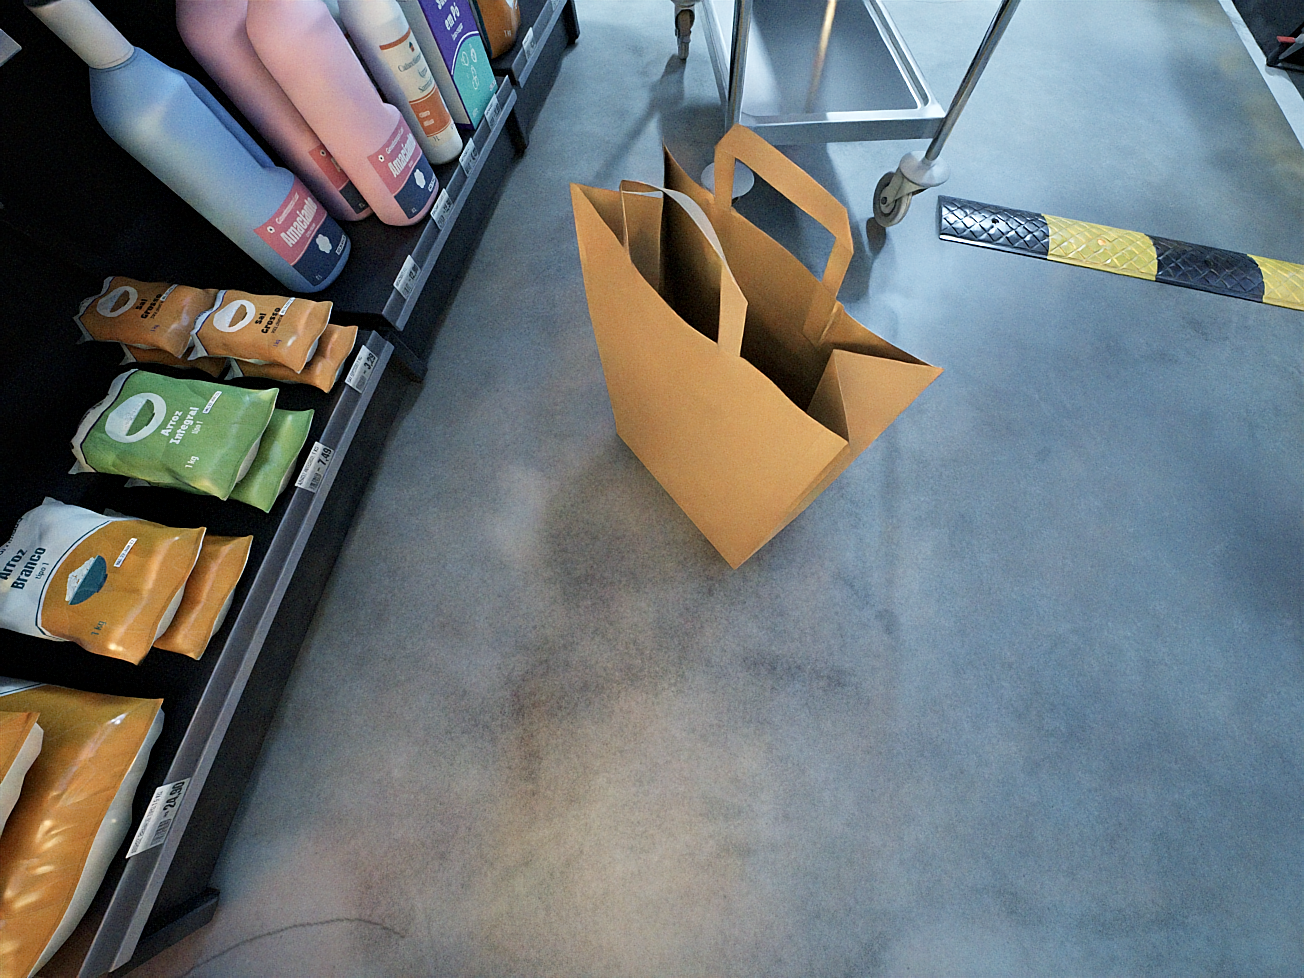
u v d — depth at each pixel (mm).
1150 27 1151
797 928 487
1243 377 751
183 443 415
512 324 768
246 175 468
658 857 510
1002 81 1043
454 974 469
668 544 638
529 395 719
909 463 685
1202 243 864
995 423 711
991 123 983
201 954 469
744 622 603
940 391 731
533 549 633
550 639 592
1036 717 563
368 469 648
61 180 514
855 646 593
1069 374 747
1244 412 726
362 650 583
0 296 482
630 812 525
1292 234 880
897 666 584
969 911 492
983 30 1123
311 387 550
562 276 806
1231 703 569
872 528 649
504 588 614
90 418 424
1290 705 568
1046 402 727
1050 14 1161
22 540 383
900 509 659
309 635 589
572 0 993
